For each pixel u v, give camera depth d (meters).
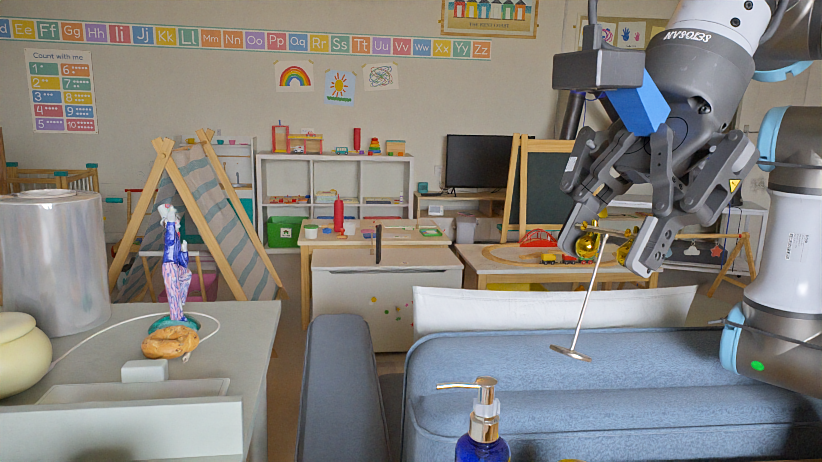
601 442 0.723
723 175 0.366
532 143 3.330
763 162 0.648
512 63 4.843
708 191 0.365
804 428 0.759
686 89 0.393
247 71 4.588
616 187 0.445
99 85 4.474
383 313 2.673
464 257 2.950
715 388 0.790
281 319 3.170
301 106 4.697
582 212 0.440
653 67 0.410
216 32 4.499
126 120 4.552
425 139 4.884
